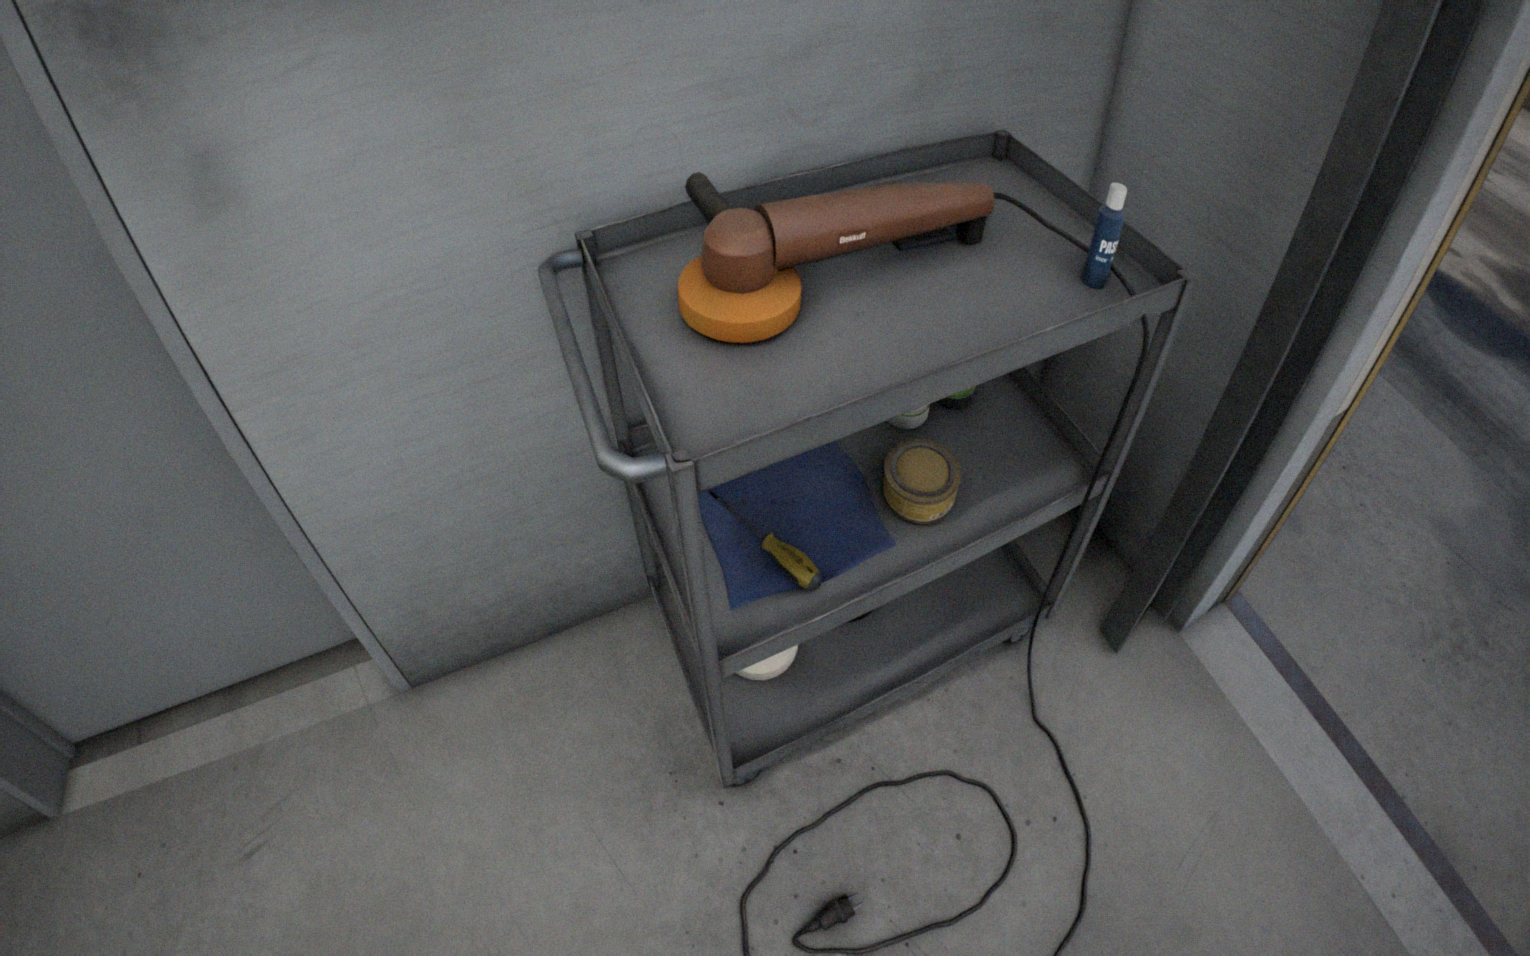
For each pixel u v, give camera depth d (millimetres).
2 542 916
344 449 984
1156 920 1052
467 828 1196
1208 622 1424
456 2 705
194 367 800
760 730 1217
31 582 983
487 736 1315
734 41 876
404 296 891
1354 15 743
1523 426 1781
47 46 520
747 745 1200
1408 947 947
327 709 1337
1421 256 818
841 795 1240
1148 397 963
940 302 857
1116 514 1528
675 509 683
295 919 1064
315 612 1345
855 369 781
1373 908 1002
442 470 1090
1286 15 835
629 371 761
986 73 1064
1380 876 1036
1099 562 1542
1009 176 1072
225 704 1330
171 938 1013
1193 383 1223
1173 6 1011
